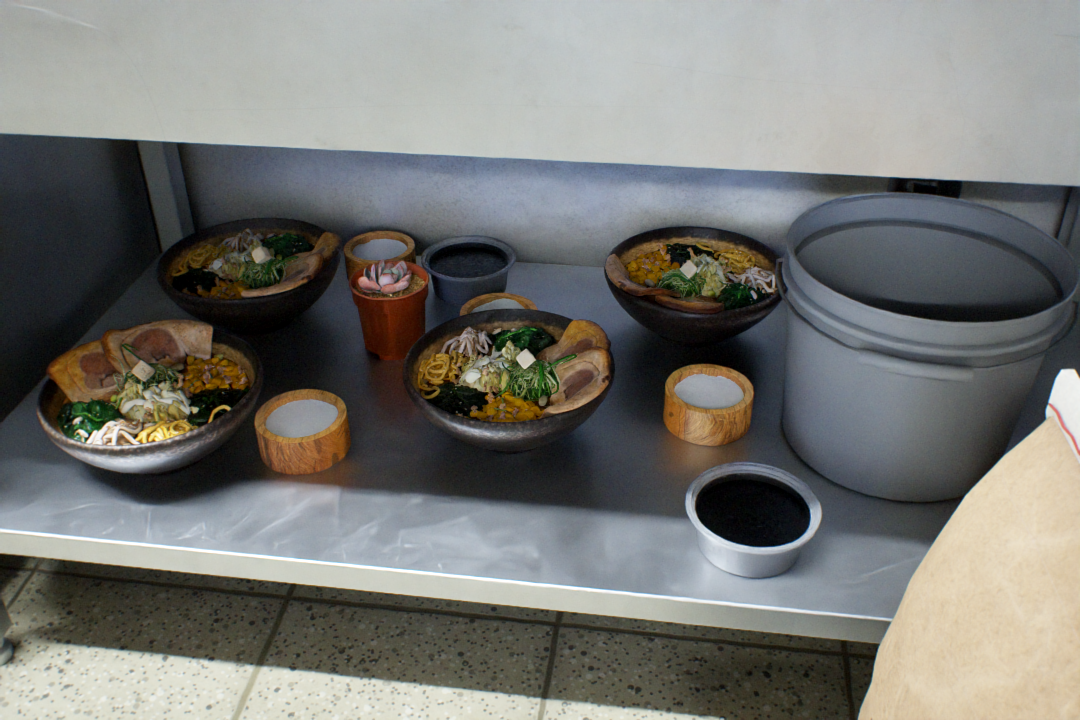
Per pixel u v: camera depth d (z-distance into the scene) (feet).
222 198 4.786
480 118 2.211
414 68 2.173
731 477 3.208
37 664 3.612
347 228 4.776
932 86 2.042
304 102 2.249
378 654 3.635
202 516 3.254
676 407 3.507
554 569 3.052
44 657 3.638
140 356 3.566
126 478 3.409
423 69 2.171
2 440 3.582
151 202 4.583
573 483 3.369
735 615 2.953
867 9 1.983
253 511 3.271
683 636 3.690
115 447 3.112
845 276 3.646
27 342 3.920
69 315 4.178
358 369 3.920
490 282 4.255
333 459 3.443
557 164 4.461
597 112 2.167
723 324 3.751
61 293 4.113
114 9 2.198
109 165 4.388
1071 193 4.079
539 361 3.490
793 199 4.393
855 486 3.305
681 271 4.005
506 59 2.135
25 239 3.864
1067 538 1.681
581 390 3.303
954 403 3.027
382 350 3.947
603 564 3.067
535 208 4.586
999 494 1.853
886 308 3.723
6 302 3.781
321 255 3.998
